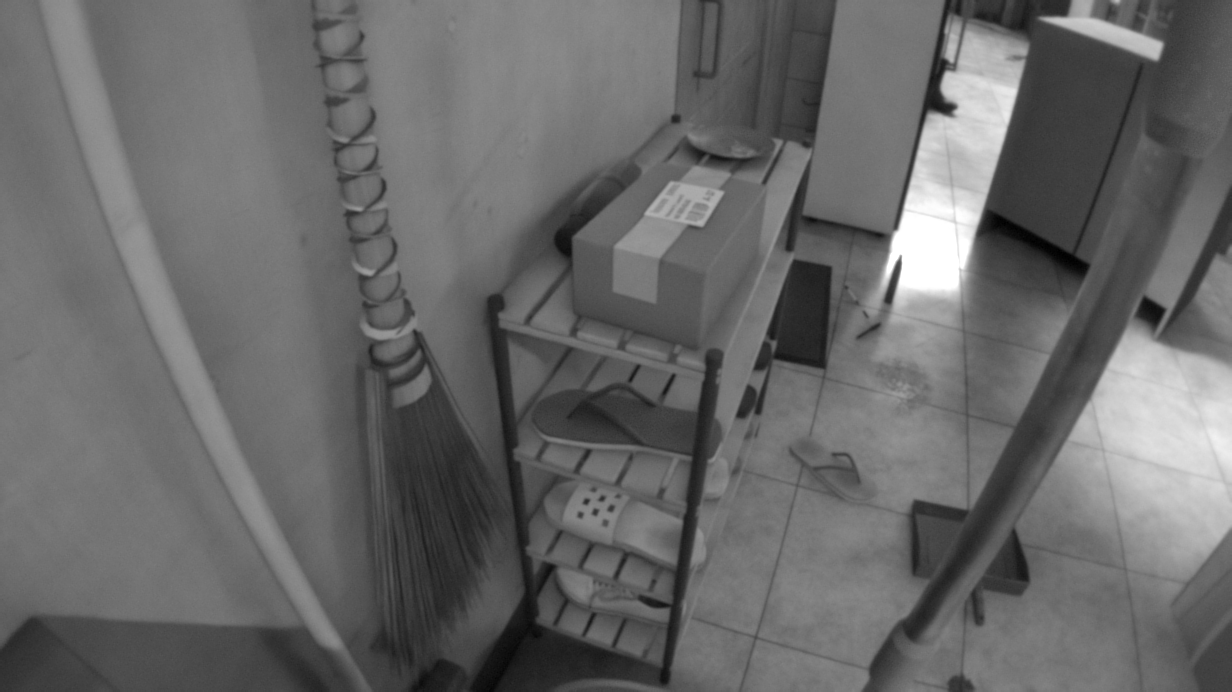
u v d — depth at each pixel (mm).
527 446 882
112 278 325
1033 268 2326
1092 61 1849
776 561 1339
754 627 1219
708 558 1255
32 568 299
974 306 2101
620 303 706
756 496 1473
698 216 724
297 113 430
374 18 472
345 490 592
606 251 678
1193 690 1046
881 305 2080
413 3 508
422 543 659
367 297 509
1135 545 1343
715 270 677
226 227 398
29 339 282
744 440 1502
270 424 481
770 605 1257
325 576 586
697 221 715
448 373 729
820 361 1843
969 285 2203
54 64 235
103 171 267
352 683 584
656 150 1122
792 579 1304
